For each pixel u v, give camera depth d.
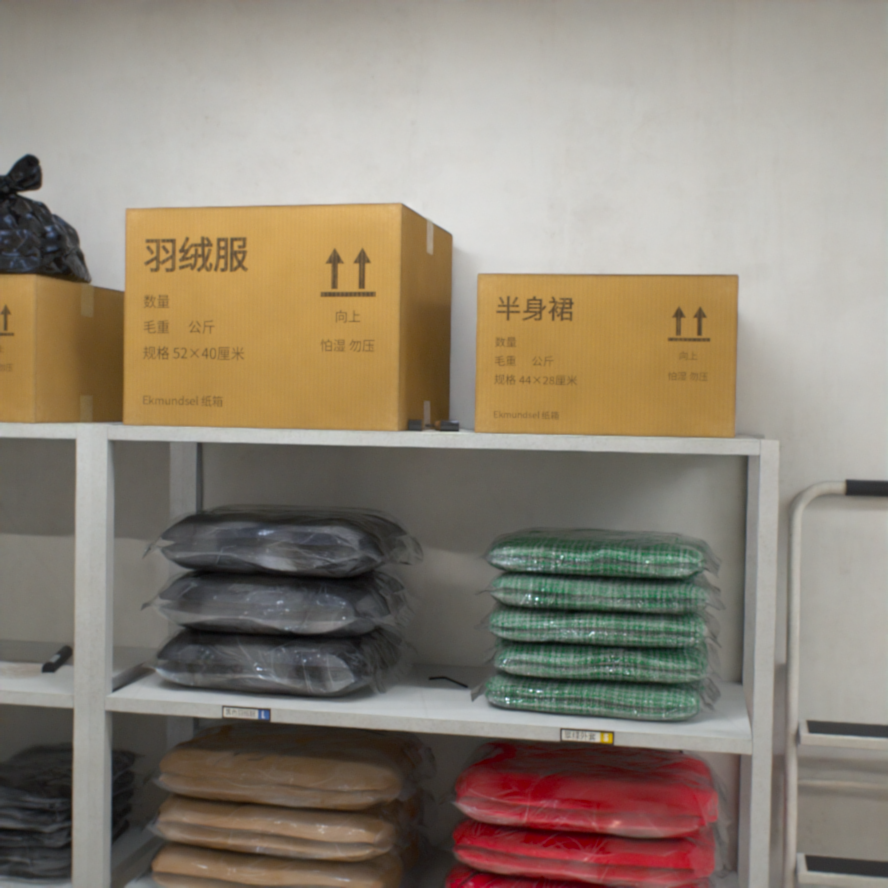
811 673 2.485
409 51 2.608
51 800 2.381
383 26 2.617
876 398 2.448
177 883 2.322
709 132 2.496
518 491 2.588
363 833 2.261
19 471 2.802
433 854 2.502
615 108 2.530
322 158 2.649
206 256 2.258
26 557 2.804
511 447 2.132
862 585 2.462
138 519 2.750
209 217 2.255
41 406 2.356
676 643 2.165
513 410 2.166
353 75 2.632
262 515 2.325
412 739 2.496
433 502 2.623
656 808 2.144
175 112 2.709
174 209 2.270
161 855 2.360
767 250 2.480
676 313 2.127
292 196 2.664
